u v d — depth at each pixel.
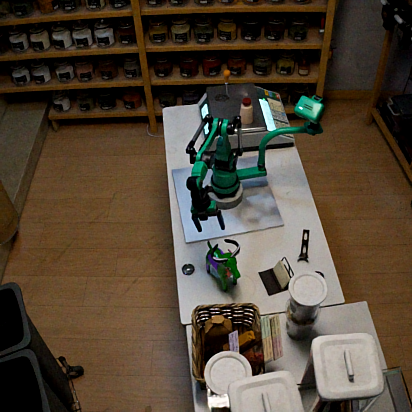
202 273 1.808
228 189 1.916
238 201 1.976
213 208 1.517
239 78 3.188
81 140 3.512
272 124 2.164
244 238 1.899
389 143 3.171
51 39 3.150
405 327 2.490
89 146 3.468
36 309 2.661
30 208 3.128
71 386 2.376
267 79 3.176
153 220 3.023
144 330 2.561
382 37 3.260
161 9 2.808
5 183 3.034
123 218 3.043
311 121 1.699
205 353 1.572
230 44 2.992
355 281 2.685
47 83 3.266
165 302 2.663
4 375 1.627
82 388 2.368
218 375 1.186
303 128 1.820
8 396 1.744
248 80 3.186
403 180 3.137
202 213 1.516
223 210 1.977
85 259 2.862
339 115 3.561
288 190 2.041
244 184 2.060
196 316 1.583
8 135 3.324
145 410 2.289
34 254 2.898
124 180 3.244
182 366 2.427
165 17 3.171
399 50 3.332
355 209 3.005
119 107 3.460
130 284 2.743
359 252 2.805
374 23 3.180
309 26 3.100
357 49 3.346
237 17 3.161
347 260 2.775
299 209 1.976
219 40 3.026
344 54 3.384
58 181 3.267
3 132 3.348
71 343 2.526
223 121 1.672
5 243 2.850
